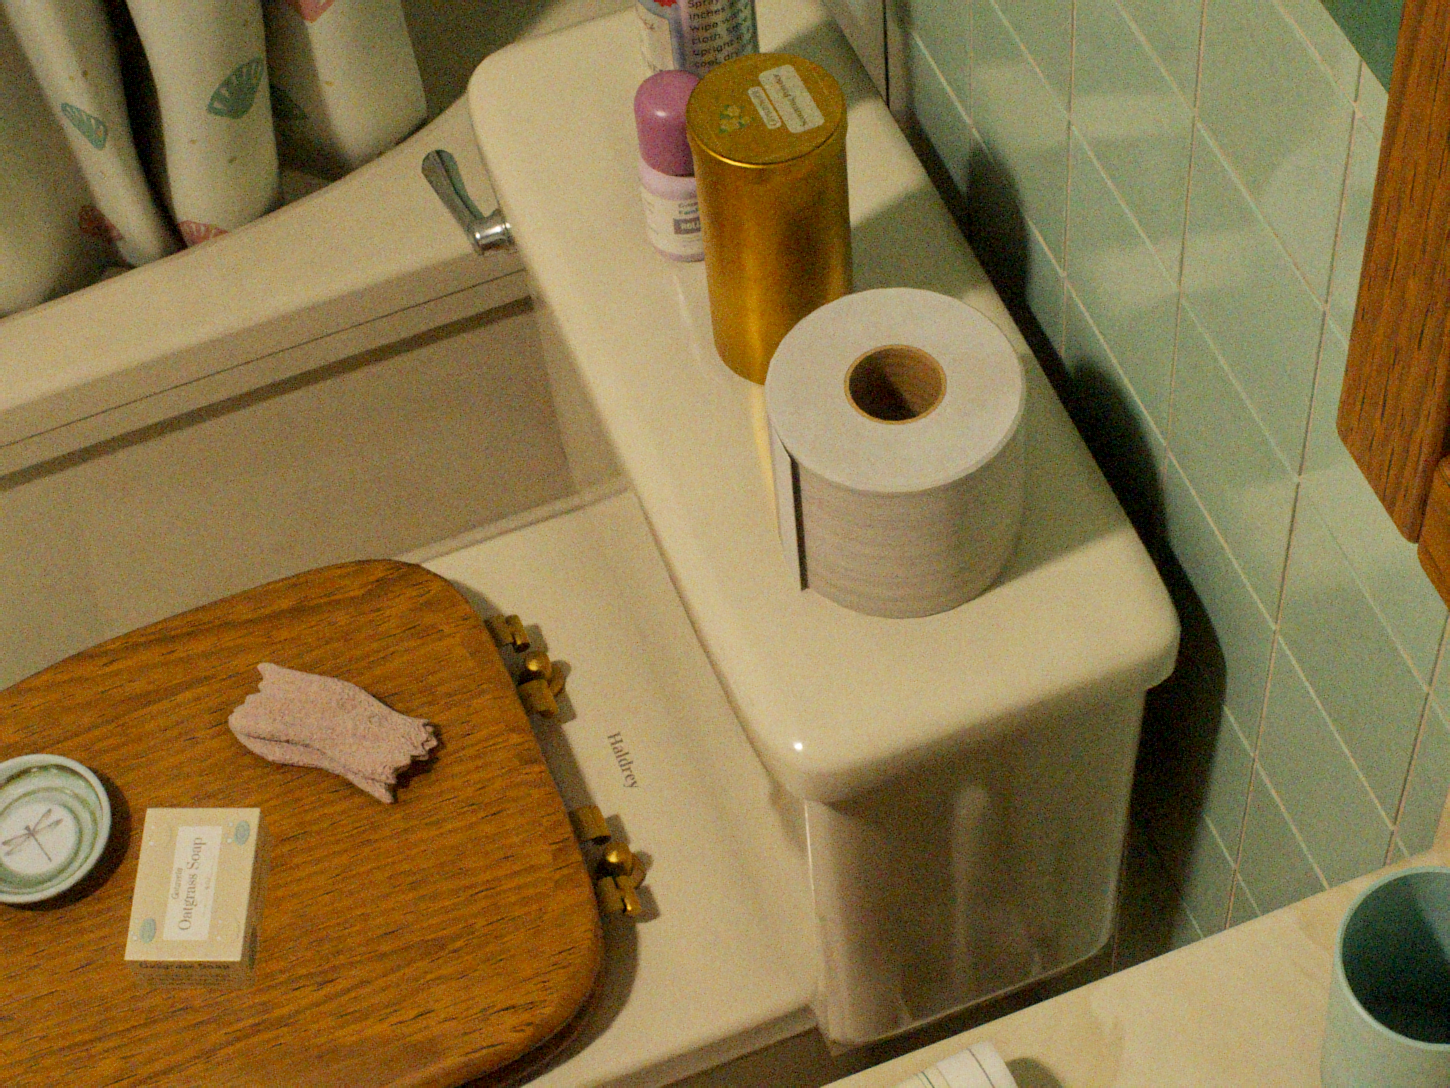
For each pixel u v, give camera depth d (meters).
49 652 2.143
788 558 1.328
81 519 2.039
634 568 1.608
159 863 1.578
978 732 1.301
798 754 1.286
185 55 1.792
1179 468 1.321
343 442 2.080
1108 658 1.302
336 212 1.976
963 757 1.314
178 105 1.835
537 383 2.108
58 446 1.954
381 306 1.963
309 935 1.586
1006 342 1.274
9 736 1.677
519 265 1.982
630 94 1.516
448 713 1.662
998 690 1.295
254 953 1.571
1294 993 1.098
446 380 2.068
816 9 1.547
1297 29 1.019
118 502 2.039
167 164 1.920
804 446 1.249
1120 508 1.349
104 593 2.113
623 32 1.544
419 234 1.959
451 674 1.677
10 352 1.925
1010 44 1.341
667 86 1.373
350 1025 1.553
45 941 1.596
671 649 1.574
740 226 1.303
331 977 1.570
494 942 1.575
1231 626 1.323
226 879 1.569
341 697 1.647
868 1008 1.527
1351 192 1.020
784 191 1.281
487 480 2.175
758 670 1.308
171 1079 1.542
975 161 1.464
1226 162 1.132
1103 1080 1.084
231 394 1.978
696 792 1.676
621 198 1.475
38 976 1.584
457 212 1.600
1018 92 1.355
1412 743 1.148
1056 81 1.295
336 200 1.982
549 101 1.518
